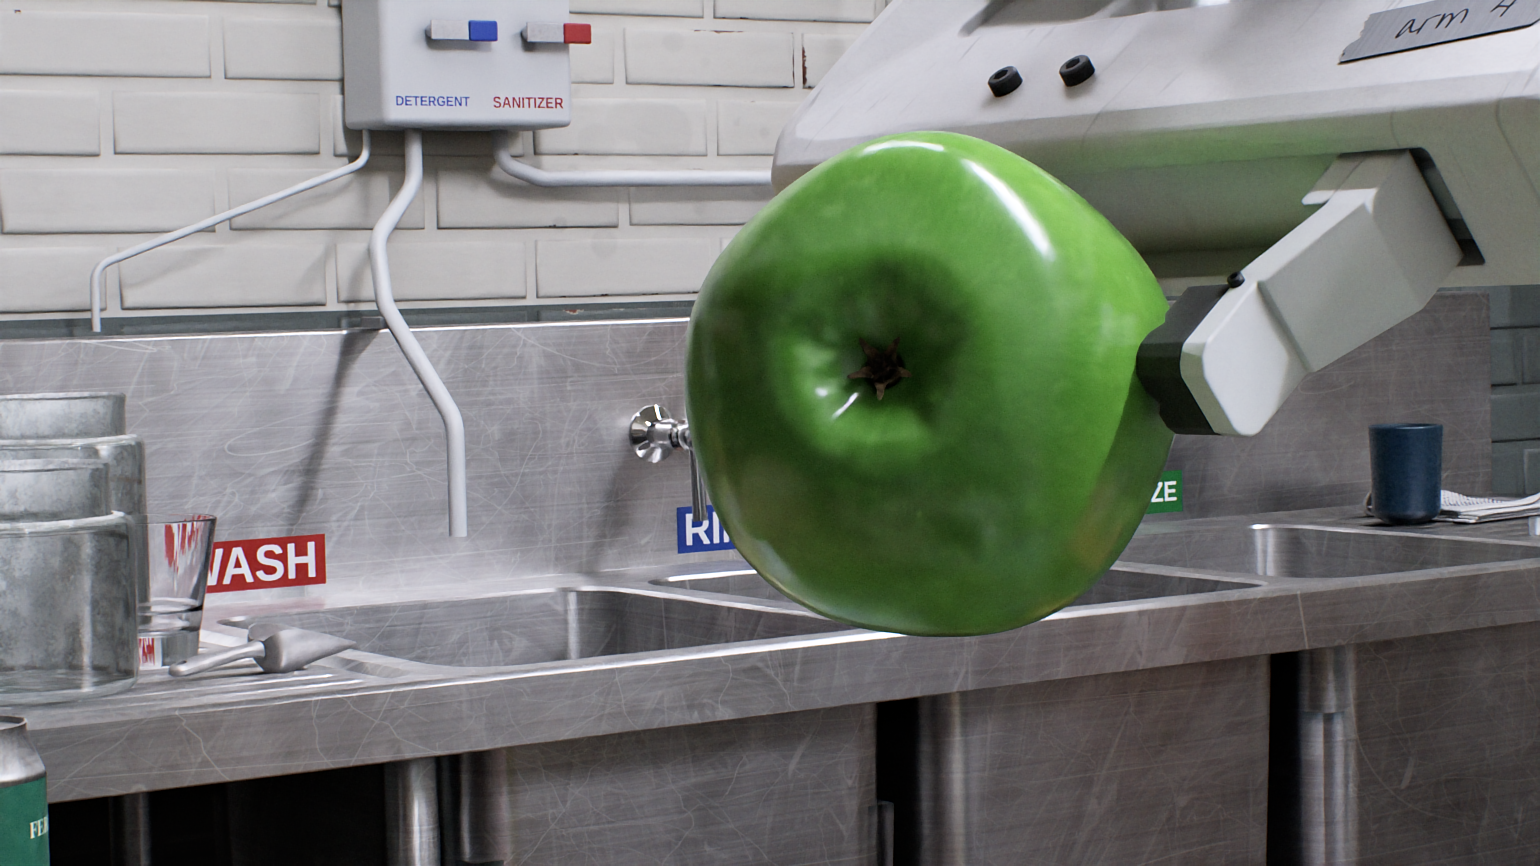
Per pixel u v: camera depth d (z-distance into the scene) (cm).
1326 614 266.4
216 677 226.7
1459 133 46.3
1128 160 51.8
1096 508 47.5
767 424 46.8
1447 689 281.5
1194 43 53.0
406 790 222.0
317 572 279.0
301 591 278.2
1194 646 257.8
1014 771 252.9
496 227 294.9
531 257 297.5
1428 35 48.2
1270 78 50.2
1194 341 46.6
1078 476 46.9
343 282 285.8
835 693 236.8
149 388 269.3
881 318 47.0
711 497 49.0
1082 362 46.6
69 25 269.8
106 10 272.2
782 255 47.3
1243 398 46.8
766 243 47.8
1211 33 52.9
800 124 59.7
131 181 273.5
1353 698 274.8
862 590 47.7
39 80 268.9
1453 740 282.3
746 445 47.2
